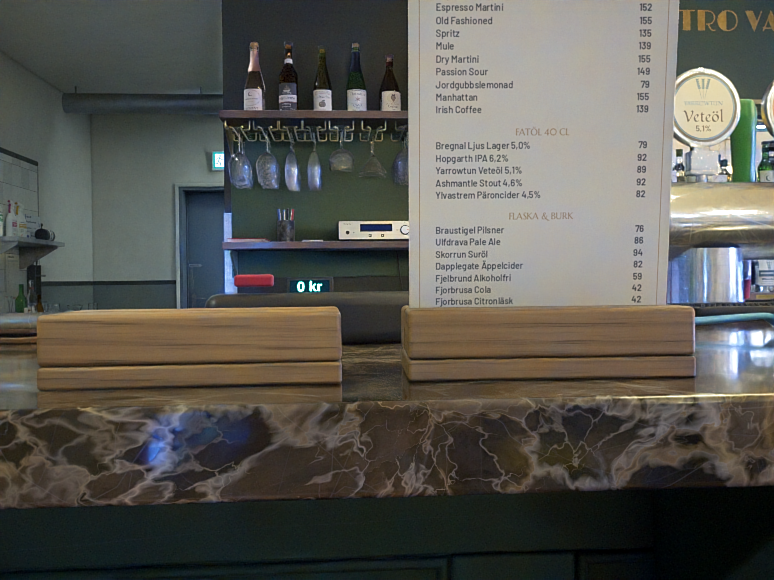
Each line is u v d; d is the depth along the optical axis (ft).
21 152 18.066
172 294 23.412
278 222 10.295
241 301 1.366
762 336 1.496
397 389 0.835
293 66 10.755
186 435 0.738
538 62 0.927
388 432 0.752
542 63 0.927
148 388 0.865
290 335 0.876
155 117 23.328
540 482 0.763
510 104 0.933
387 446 0.752
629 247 0.963
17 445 0.728
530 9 0.918
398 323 1.413
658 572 1.585
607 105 0.937
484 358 0.899
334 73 10.796
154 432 0.736
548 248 0.959
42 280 19.259
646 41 0.928
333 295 1.402
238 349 0.871
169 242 23.391
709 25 10.445
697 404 0.773
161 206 23.365
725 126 2.632
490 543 1.591
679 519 1.484
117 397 0.800
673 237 2.515
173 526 1.546
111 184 23.256
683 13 10.418
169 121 23.358
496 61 0.925
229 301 1.363
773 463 0.779
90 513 1.534
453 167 0.941
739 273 2.548
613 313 0.898
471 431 0.758
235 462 0.742
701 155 2.618
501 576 1.593
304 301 1.385
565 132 0.940
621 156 0.946
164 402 0.763
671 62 0.933
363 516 1.572
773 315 1.579
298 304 1.382
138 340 0.862
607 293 0.970
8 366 1.110
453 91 0.928
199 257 24.126
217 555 1.552
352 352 1.264
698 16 10.433
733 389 0.807
